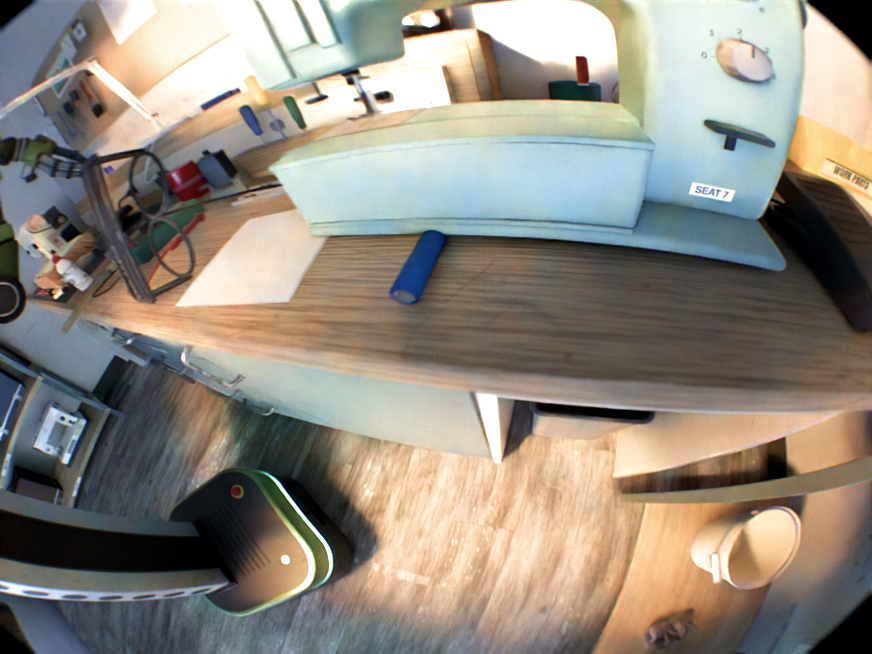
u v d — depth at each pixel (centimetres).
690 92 9.7
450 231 21.5
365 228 23.7
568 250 19.4
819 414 14.5
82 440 109.6
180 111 60.8
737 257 14.3
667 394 12.7
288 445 105.2
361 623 57.4
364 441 101.1
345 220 24.0
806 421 16.2
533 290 17.9
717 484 61.7
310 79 16.4
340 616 59.7
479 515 77.8
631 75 12.5
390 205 21.3
